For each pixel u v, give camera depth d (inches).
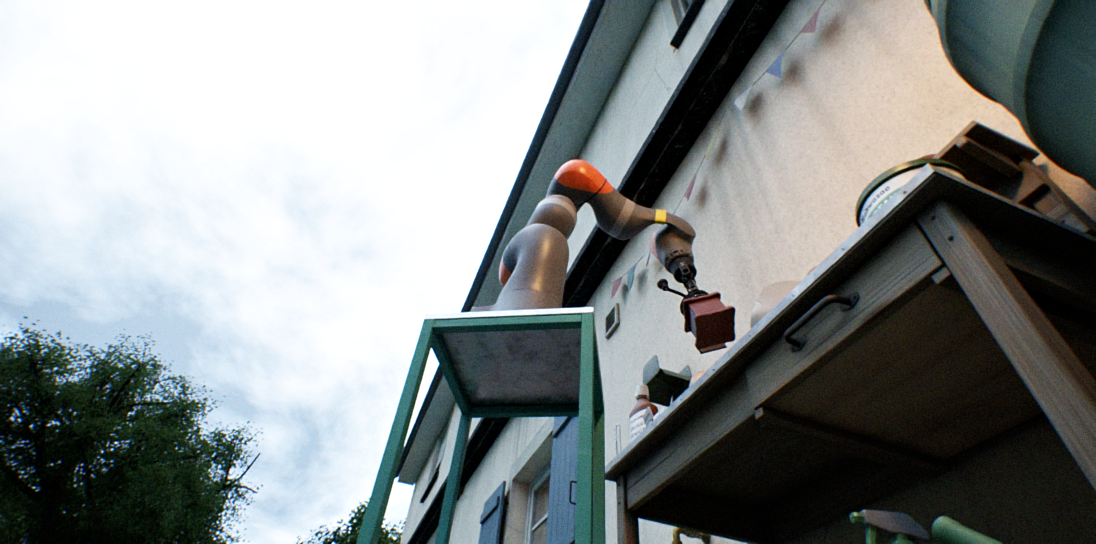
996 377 36.62
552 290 53.06
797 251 75.41
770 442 52.56
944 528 18.40
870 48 73.83
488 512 182.21
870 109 70.12
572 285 159.83
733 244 92.27
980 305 27.10
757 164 92.80
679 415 50.22
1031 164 46.12
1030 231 32.91
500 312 44.88
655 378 94.46
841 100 76.37
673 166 126.94
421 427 426.16
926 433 42.10
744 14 103.68
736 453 54.53
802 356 38.01
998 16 30.46
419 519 386.35
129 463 529.14
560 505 123.41
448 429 384.00
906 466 44.38
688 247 69.93
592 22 204.82
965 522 44.27
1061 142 28.55
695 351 93.40
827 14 86.41
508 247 58.49
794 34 94.33
